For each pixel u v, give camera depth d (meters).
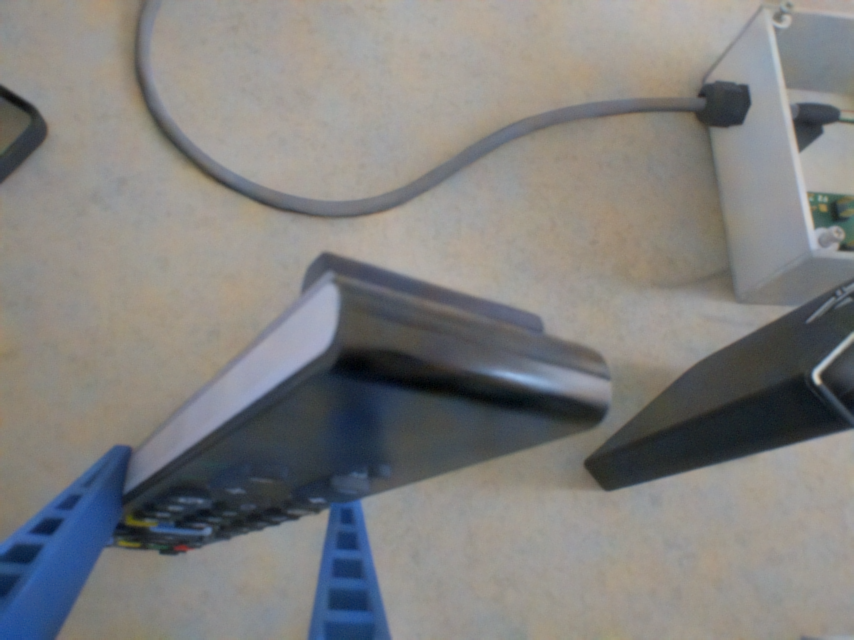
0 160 0.341
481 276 0.376
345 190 0.380
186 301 0.346
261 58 0.398
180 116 0.378
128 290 0.343
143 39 0.381
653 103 0.391
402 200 0.376
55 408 0.320
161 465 0.147
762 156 0.376
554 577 0.331
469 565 0.326
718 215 0.413
